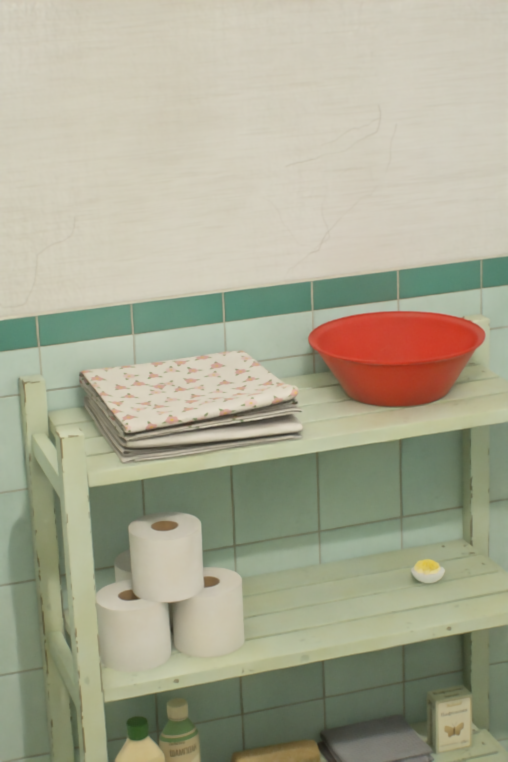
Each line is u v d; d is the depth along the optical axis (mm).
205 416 2496
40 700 2873
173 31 2643
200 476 2854
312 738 3061
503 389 2738
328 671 3034
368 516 2974
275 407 2552
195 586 2619
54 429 2673
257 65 2699
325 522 2951
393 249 2859
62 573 2823
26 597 2814
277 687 3010
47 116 2617
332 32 2723
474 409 2652
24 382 2677
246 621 2759
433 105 2811
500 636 3128
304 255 2812
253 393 2565
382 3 2737
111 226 2696
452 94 2817
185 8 2639
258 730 3021
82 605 2508
